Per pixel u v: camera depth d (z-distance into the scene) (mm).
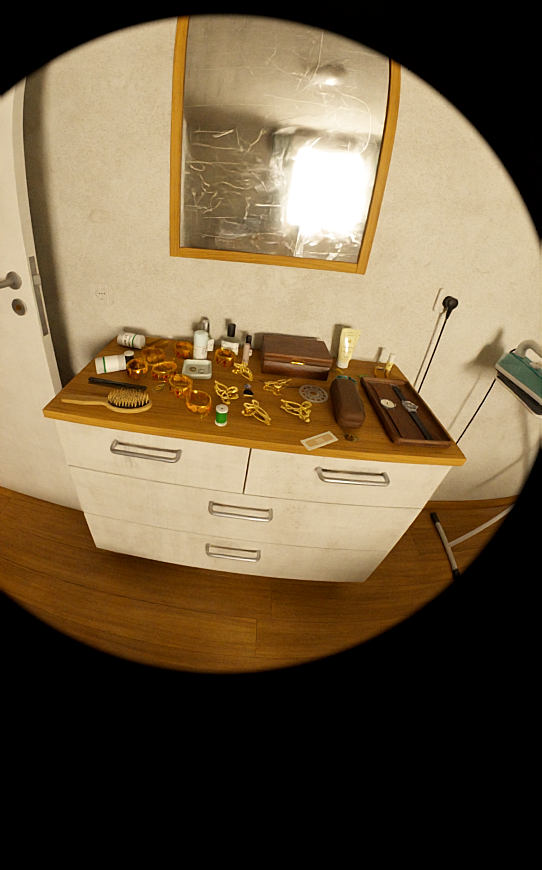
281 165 755
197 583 995
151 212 858
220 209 824
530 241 742
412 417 709
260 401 748
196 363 887
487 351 926
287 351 851
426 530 1197
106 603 894
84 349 1107
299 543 812
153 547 914
